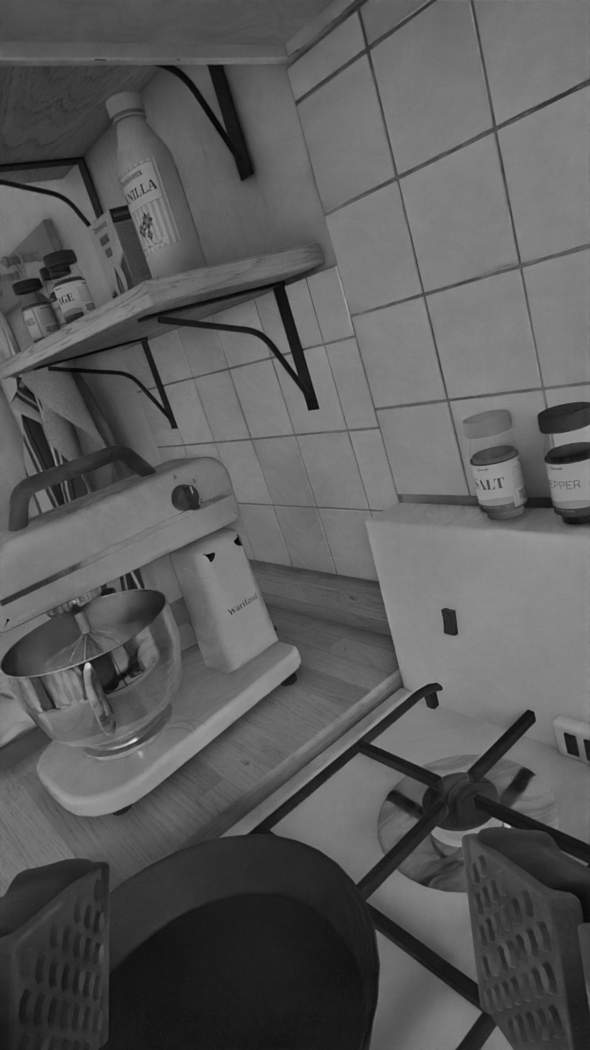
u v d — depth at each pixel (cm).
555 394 59.1
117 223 78.4
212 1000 46.4
